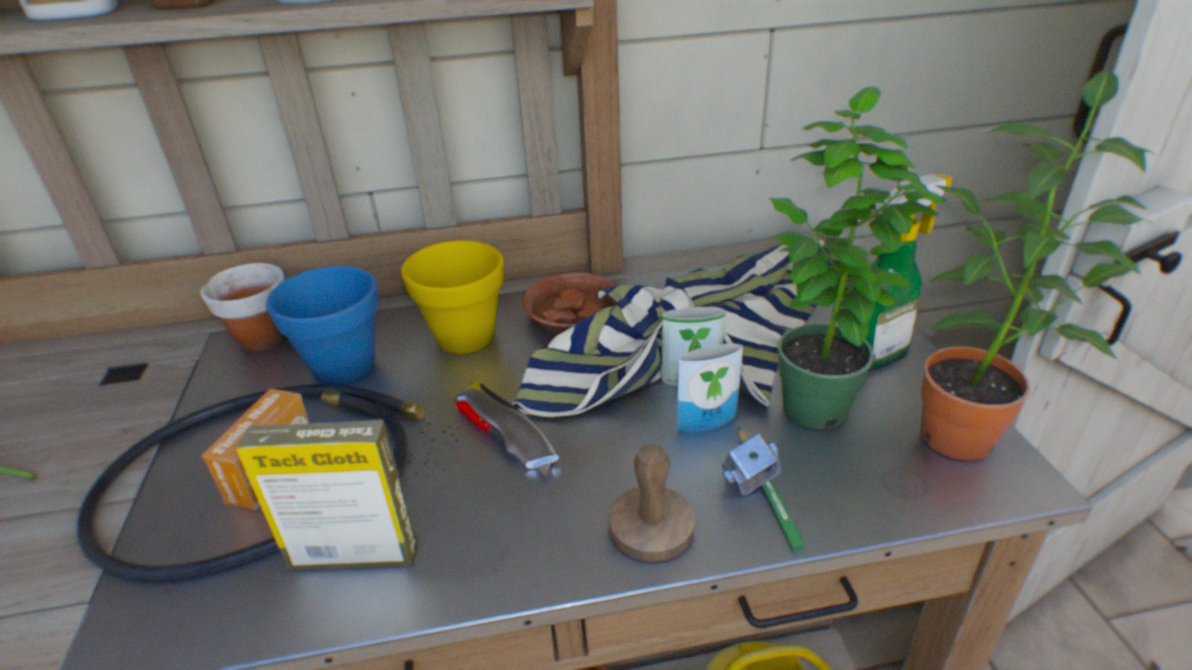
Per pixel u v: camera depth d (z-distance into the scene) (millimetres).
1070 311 903
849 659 1296
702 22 1017
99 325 1047
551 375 926
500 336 1007
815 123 722
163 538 736
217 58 930
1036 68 1152
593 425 850
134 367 979
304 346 880
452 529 731
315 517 655
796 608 771
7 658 633
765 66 1069
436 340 978
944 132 1186
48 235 1013
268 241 1076
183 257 1022
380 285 1095
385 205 1079
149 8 791
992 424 735
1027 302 1431
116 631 650
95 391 941
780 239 761
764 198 1191
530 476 786
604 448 817
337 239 1048
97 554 705
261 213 1051
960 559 777
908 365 919
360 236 1055
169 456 835
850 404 814
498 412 840
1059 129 1223
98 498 774
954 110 1166
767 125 1120
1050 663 1502
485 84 1009
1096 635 1549
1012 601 835
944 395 739
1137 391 1198
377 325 1042
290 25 755
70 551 727
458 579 681
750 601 748
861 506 734
